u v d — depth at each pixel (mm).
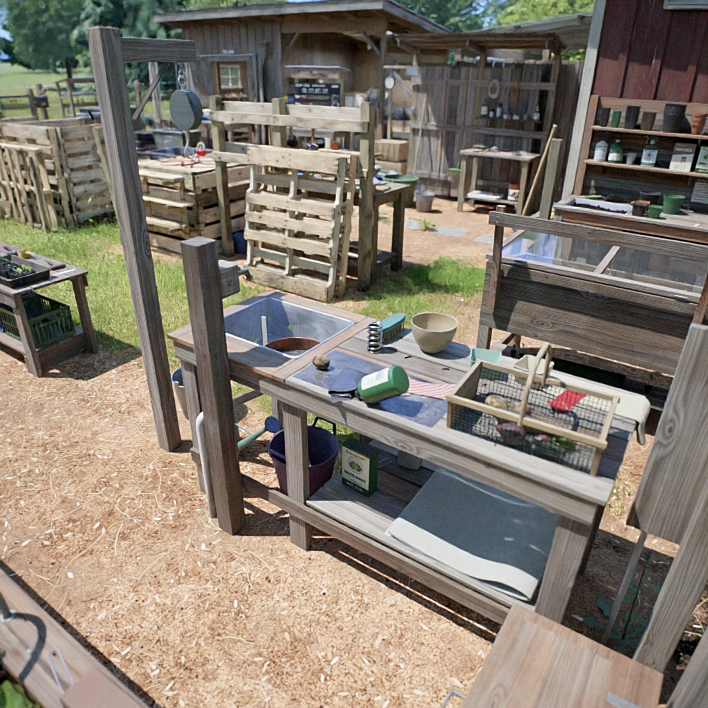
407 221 7462
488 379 1979
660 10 4153
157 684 1810
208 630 1997
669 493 1547
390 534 2058
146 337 2625
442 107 8194
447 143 8365
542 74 7408
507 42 7124
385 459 2456
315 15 11405
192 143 12292
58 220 7019
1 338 3785
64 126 6587
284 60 12369
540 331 3135
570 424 1727
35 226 6900
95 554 2300
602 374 3215
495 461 1570
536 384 1894
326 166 4476
